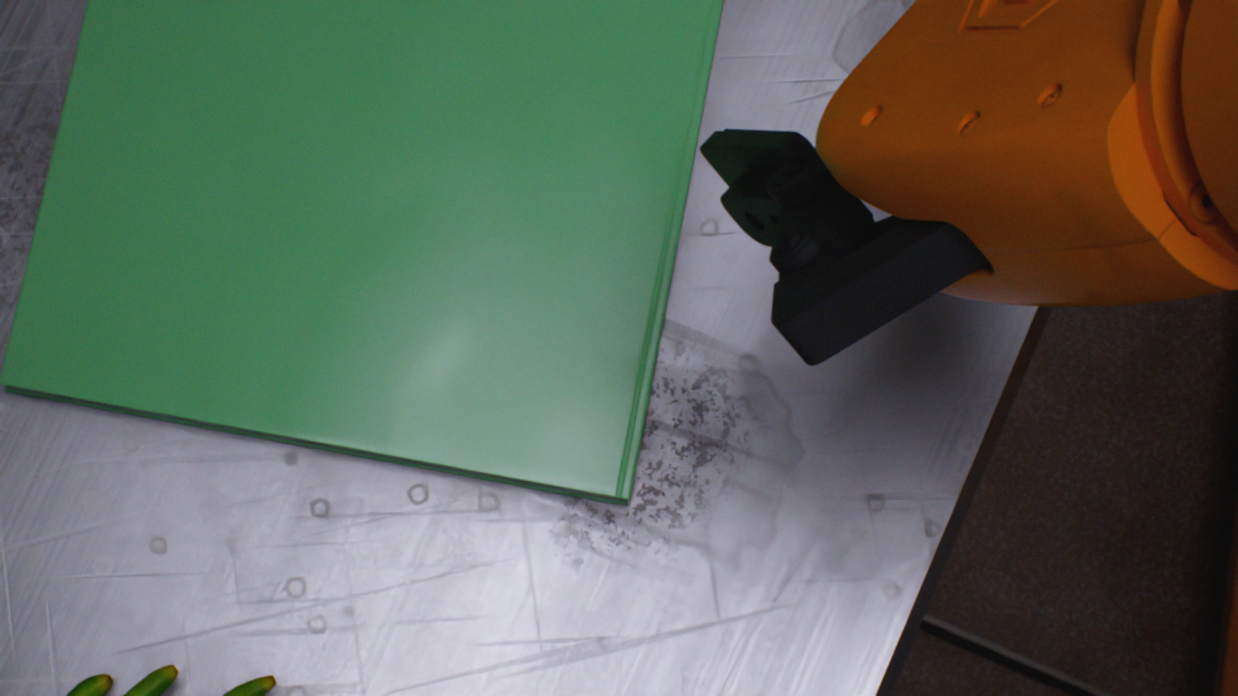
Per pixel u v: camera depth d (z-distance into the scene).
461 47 0.841
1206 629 1.627
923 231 0.610
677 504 0.826
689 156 0.836
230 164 0.833
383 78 0.839
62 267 0.827
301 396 0.820
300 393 0.820
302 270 0.827
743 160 0.683
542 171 0.834
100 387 0.820
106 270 0.827
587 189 0.833
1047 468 1.644
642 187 0.834
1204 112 0.535
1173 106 0.550
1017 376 0.837
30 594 0.819
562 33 0.842
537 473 0.816
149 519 0.823
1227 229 0.557
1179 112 0.551
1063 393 1.653
